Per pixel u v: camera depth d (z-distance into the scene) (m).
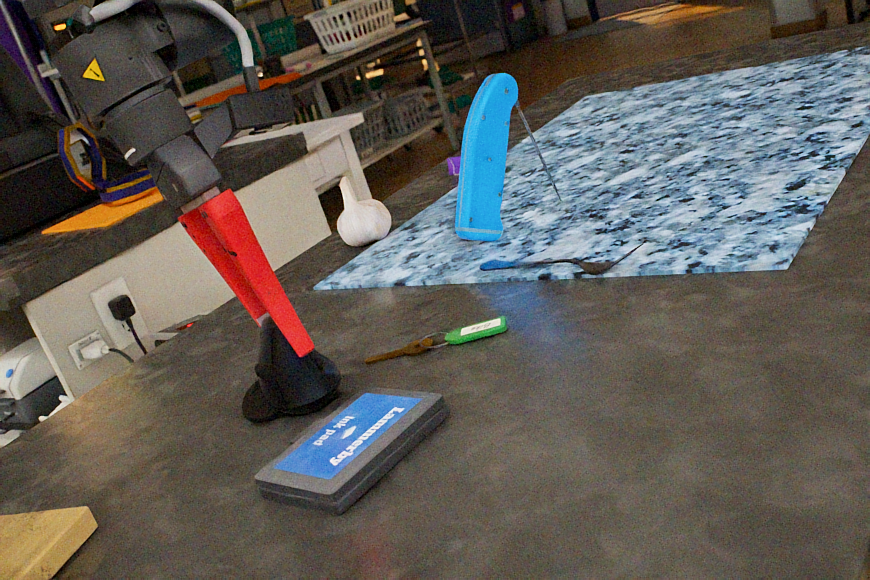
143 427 0.698
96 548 0.548
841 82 0.988
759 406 0.476
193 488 0.582
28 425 1.721
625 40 8.727
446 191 1.082
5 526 0.572
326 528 0.493
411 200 1.093
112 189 1.680
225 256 0.650
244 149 1.912
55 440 0.728
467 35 6.806
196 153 0.555
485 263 0.790
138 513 0.573
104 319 1.532
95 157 1.776
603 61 8.021
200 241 0.646
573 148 1.075
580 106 1.281
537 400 0.552
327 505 0.500
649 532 0.410
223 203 0.541
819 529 0.380
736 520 0.400
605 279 0.692
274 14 9.097
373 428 0.546
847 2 6.114
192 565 0.499
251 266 0.568
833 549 0.367
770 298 0.583
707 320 0.581
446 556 0.439
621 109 1.187
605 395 0.533
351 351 0.713
